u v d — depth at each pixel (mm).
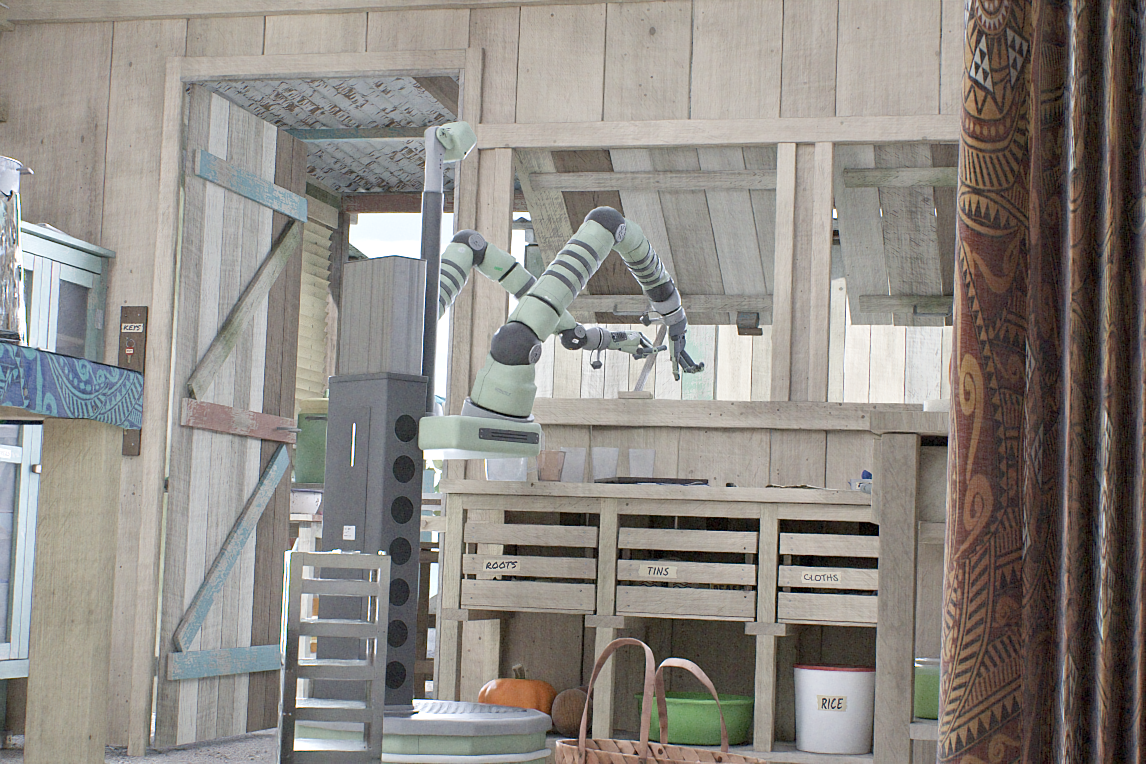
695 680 5707
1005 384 1344
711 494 5265
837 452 5666
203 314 6393
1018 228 1364
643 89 5908
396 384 4739
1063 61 1371
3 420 2529
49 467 2428
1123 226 1341
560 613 5826
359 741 2909
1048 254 1354
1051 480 1357
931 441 2796
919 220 5959
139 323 6239
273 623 6960
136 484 6211
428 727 4588
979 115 1315
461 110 6019
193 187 6311
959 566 1296
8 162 5771
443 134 4981
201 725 6422
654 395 10155
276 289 6945
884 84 5727
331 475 4858
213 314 6464
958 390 1305
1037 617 1326
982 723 1312
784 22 5818
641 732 3455
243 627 6721
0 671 5690
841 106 5753
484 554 5902
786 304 5715
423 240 4955
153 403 6194
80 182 6360
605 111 5931
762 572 5234
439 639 5885
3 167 5752
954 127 5630
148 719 6130
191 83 6322
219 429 6475
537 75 5996
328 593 2765
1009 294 1350
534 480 5884
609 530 5349
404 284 4785
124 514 6212
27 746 2401
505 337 4786
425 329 4930
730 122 5797
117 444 2443
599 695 5315
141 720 6107
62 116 6398
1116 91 1296
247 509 6702
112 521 2434
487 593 5417
